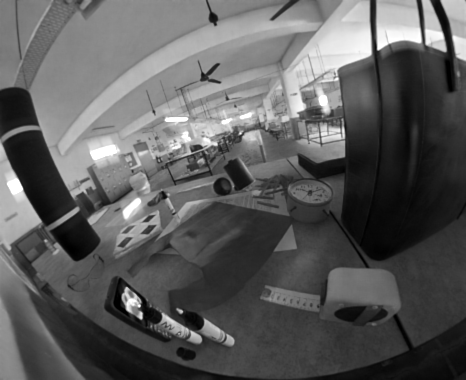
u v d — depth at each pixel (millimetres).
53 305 851
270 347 124
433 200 103
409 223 121
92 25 776
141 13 984
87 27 758
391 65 73
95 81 1814
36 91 997
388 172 122
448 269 83
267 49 3013
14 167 213
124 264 343
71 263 393
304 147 3907
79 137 2943
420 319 68
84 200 3545
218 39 1785
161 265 315
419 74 58
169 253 351
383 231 142
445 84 52
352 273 114
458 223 113
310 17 1401
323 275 191
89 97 2160
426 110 69
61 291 251
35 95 1038
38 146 281
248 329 154
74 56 1014
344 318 110
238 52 2932
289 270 224
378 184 143
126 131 5837
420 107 70
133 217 666
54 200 331
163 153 9523
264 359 112
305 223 314
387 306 74
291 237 291
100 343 576
